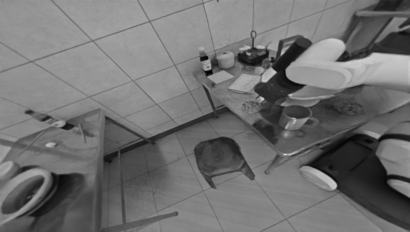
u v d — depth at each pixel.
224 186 1.074
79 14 0.591
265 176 1.058
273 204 0.930
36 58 0.651
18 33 0.570
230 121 1.507
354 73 0.235
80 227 0.455
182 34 0.801
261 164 1.125
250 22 0.893
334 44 0.283
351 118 0.506
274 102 0.465
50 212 0.513
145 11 0.662
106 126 1.138
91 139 0.750
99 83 0.847
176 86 1.079
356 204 0.842
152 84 0.987
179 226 0.962
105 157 1.472
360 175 0.810
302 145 0.478
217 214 0.961
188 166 1.254
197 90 1.195
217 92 0.790
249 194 1.001
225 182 1.092
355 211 0.822
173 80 1.025
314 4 0.959
